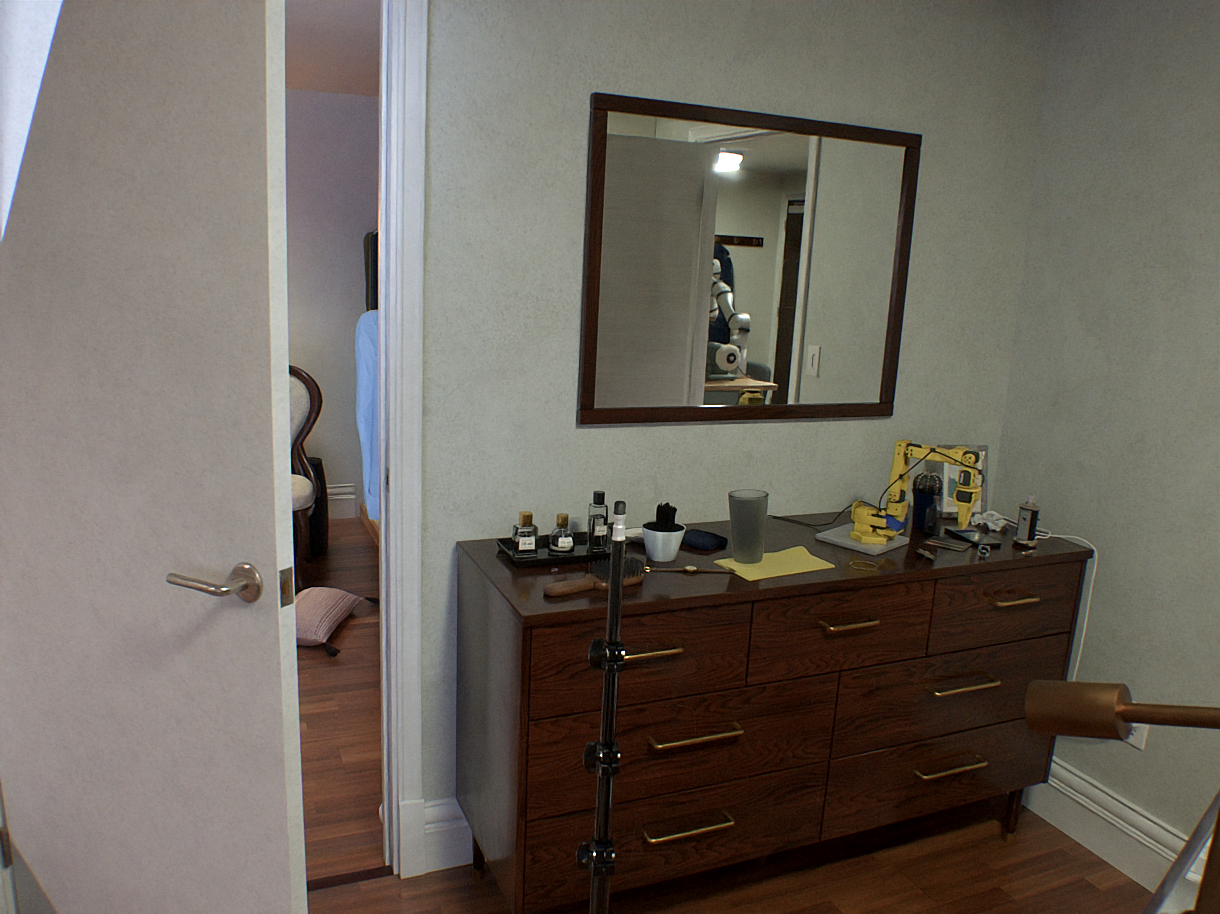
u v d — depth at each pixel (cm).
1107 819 249.3
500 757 194.4
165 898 171.5
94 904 183.2
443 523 218.0
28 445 165.2
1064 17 252.3
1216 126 215.4
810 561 214.9
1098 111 244.7
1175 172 225.8
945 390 269.3
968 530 244.1
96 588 163.5
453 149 200.3
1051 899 234.1
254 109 128.7
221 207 134.5
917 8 238.0
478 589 203.5
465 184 202.9
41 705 178.3
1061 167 256.7
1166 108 226.8
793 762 212.0
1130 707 68.6
